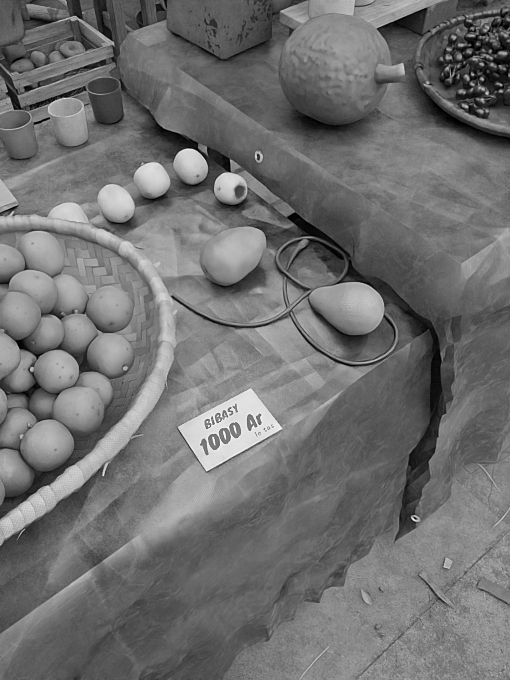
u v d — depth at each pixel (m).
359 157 1.066
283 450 0.871
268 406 0.896
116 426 0.729
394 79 1.007
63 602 0.740
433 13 1.309
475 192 1.005
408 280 0.972
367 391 0.937
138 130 1.330
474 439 1.426
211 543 0.872
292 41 1.044
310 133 1.110
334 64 0.997
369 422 0.997
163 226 1.138
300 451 0.892
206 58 1.277
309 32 1.022
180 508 0.803
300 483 0.949
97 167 1.249
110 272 0.971
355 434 1.000
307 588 1.263
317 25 1.020
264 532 0.957
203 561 0.888
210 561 0.906
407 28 1.352
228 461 0.842
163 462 0.841
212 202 1.180
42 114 2.641
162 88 1.278
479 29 1.291
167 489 0.817
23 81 2.506
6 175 1.235
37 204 1.179
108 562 0.762
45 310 0.812
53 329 0.785
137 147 1.292
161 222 1.145
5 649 0.712
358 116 1.069
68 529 0.784
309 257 1.087
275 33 1.345
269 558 1.011
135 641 0.903
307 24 1.038
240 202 1.167
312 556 1.111
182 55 1.285
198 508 0.814
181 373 0.933
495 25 1.300
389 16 1.223
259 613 1.092
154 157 1.270
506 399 1.293
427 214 0.972
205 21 1.234
